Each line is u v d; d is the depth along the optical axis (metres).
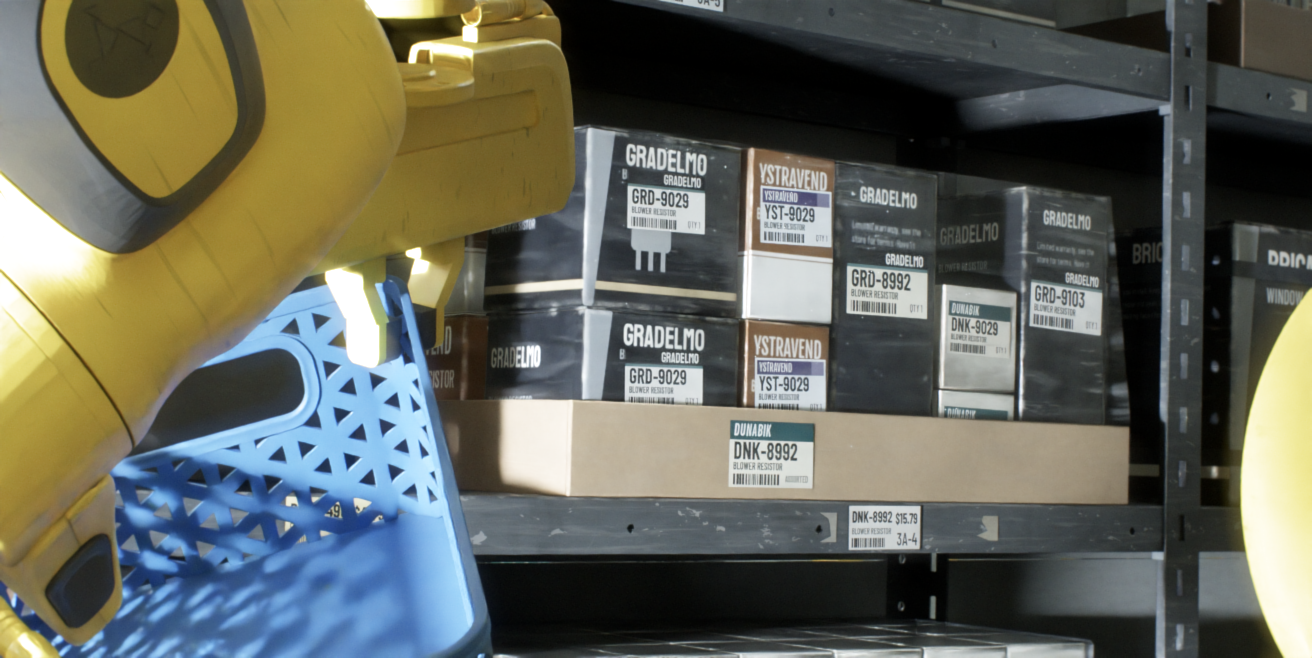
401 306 0.904
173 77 0.556
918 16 1.468
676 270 1.364
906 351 1.483
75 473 0.596
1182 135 1.623
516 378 1.375
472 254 1.431
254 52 0.586
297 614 0.905
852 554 1.820
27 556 0.607
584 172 1.327
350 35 0.621
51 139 0.540
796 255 1.421
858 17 1.436
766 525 1.378
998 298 1.536
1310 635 0.360
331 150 0.621
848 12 1.431
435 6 0.851
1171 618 1.603
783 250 1.415
